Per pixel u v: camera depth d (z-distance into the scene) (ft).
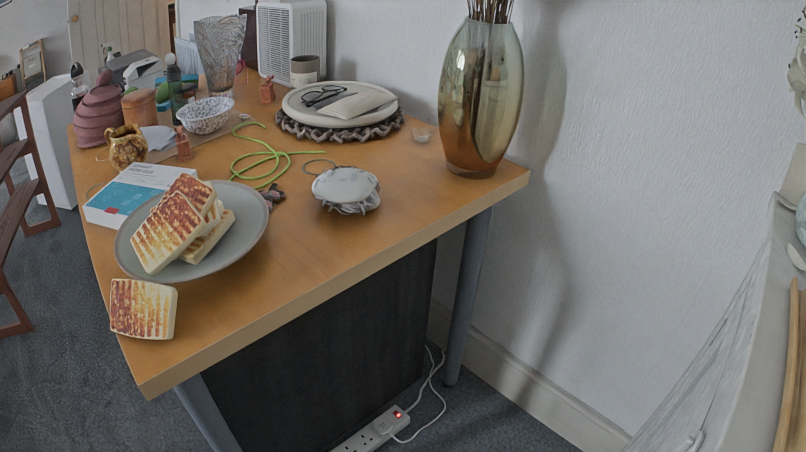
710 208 2.198
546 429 3.951
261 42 4.110
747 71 1.700
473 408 4.142
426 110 3.582
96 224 2.158
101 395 3.616
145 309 1.554
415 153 3.014
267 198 2.393
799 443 0.625
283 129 3.186
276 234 2.208
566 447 3.777
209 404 1.934
